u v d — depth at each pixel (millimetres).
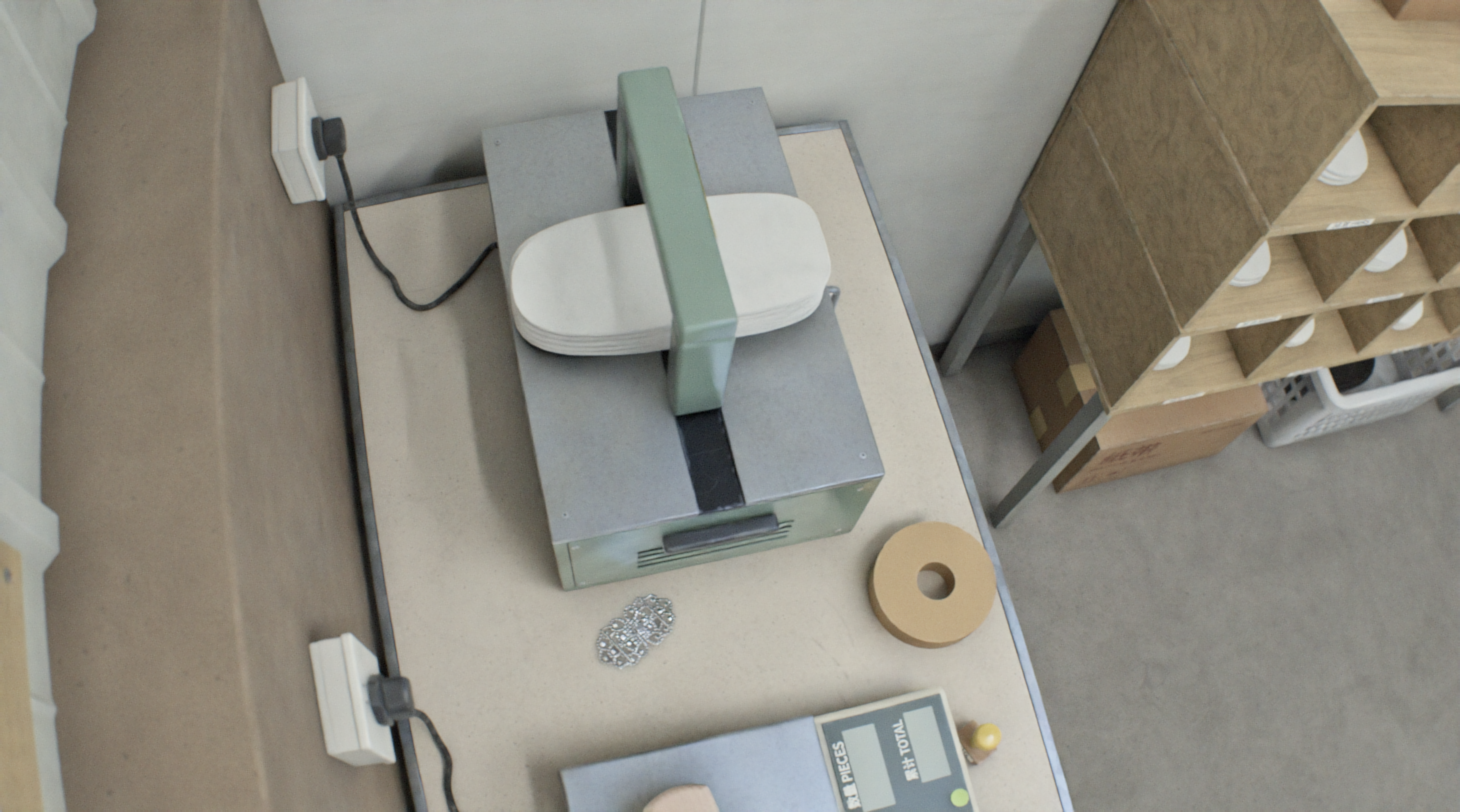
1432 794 1850
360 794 801
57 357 650
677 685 1036
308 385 950
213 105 738
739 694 1039
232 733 577
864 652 1067
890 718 981
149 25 764
